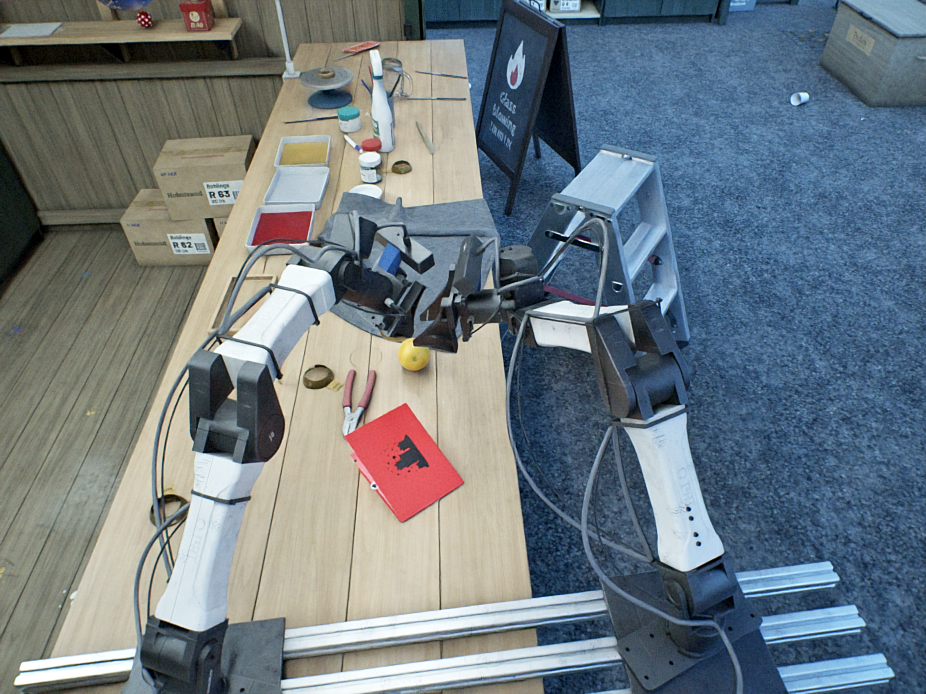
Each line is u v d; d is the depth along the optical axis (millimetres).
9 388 2547
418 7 2667
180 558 760
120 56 2732
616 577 956
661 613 807
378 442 1131
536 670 871
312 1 2685
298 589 986
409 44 2717
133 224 2974
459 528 1059
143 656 752
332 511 1085
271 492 1114
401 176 1906
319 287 856
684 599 801
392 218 1688
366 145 1893
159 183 2826
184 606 750
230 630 905
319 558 1023
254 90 2917
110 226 3345
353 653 917
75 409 2464
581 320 790
